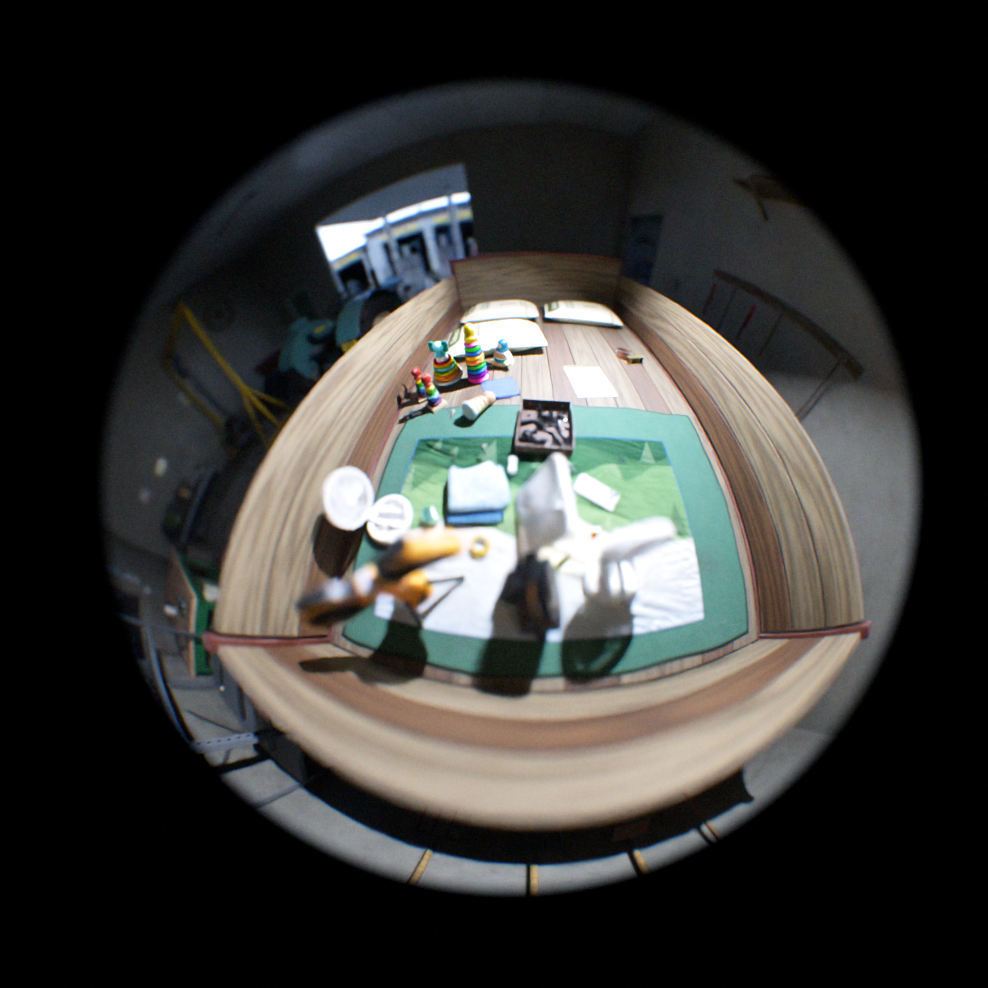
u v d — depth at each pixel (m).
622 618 0.482
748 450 0.518
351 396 0.631
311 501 0.489
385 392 0.832
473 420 0.877
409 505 0.678
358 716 0.184
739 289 0.762
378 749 0.127
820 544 0.201
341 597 0.269
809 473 0.258
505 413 0.883
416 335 1.009
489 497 0.638
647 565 0.545
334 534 0.578
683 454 0.726
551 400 0.838
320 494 0.525
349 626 0.499
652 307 0.969
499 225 2.313
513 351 1.130
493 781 0.111
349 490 0.523
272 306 2.591
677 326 0.799
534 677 0.428
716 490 0.633
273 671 0.175
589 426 0.819
